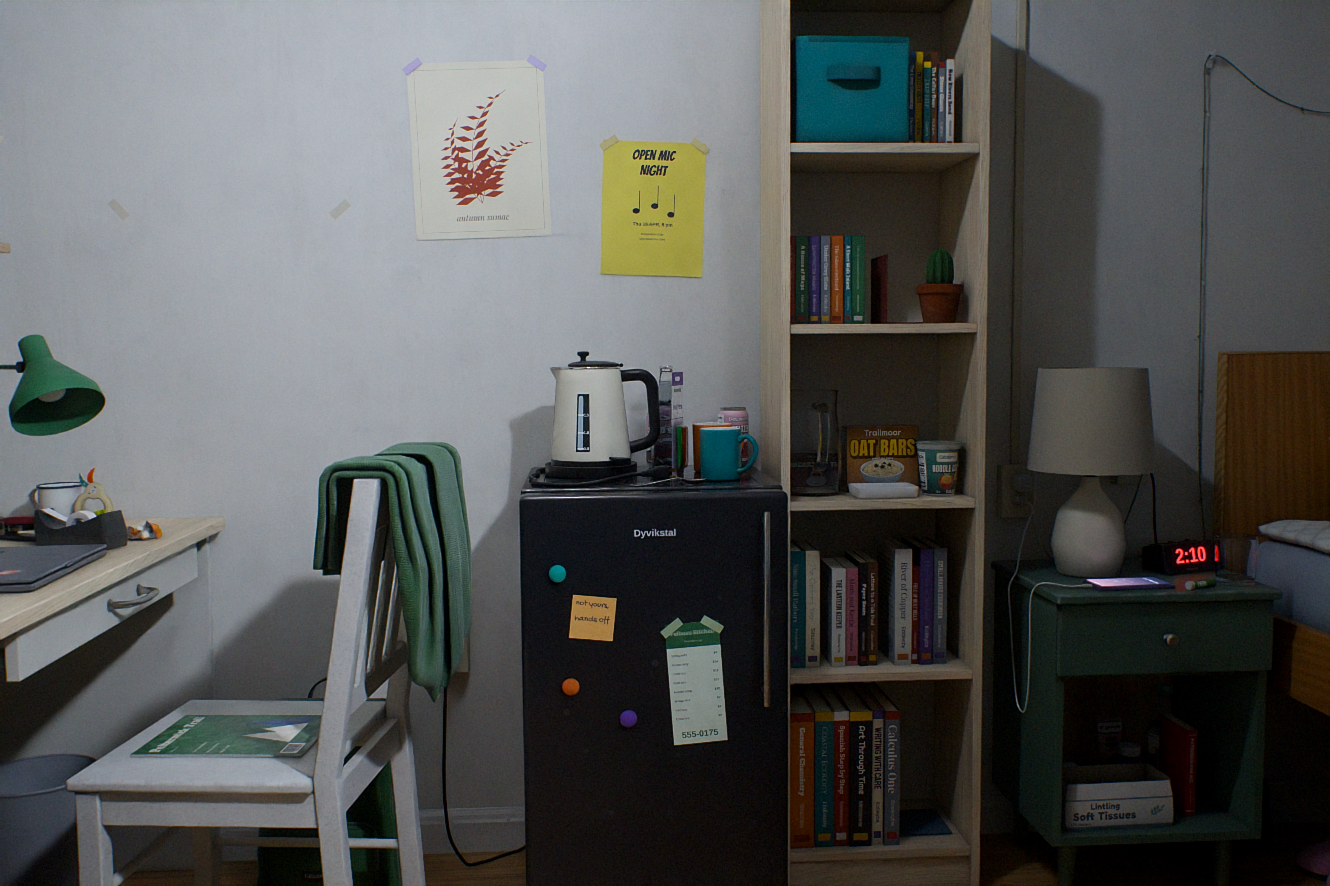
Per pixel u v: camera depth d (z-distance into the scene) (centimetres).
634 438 258.4
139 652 249.6
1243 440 256.3
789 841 238.0
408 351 253.6
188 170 247.6
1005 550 266.0
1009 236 260.2
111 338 249.3
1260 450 256.7
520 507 208.3
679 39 252.0
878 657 248.2
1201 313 264.5
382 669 201.2
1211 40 259.7
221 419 252.2
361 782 194.7
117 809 182.1
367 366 253.3
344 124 248.9
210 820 181.5
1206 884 243.6
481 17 249.0
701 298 256.9
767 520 206.6
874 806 242.0
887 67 228.8
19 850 226.5
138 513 252.6
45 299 247.8
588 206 253.6
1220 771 247.9
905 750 266.0
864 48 228.1
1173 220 262.4
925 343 258.7
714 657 212.2
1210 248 263.5
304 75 247.5
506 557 258.7
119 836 252.5
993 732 266.4
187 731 202.2
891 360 258.5
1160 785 237.6
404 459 184.5
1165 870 250.2
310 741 196.3
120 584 200.0
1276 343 266.3
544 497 208.4
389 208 250.9
